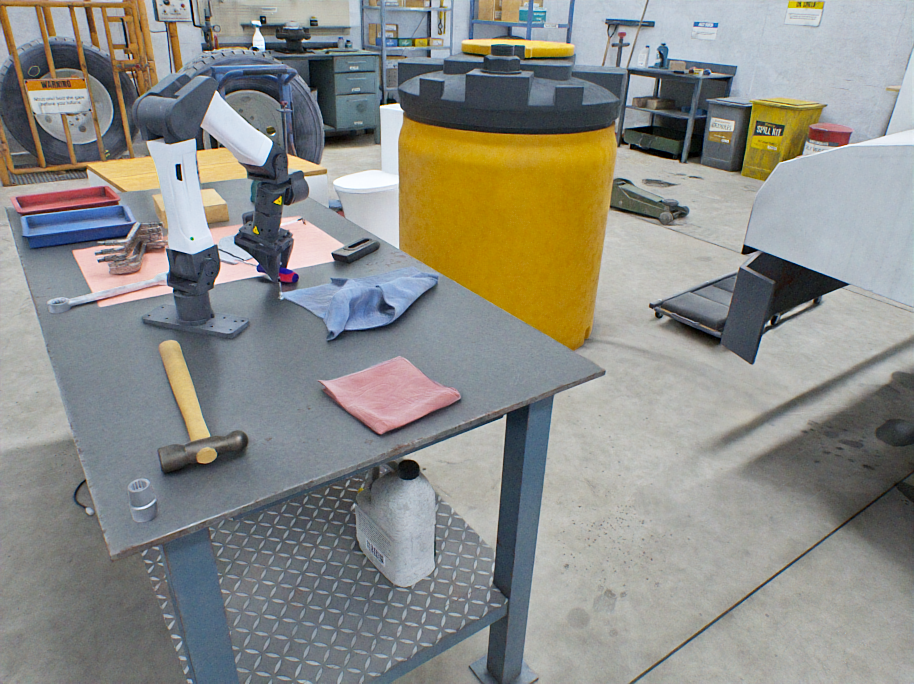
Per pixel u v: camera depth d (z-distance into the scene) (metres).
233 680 1.020
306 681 1.219
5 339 2.971
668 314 3.236
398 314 1.288
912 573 1.893
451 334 1.255
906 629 1.720
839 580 1.863
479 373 1.129
